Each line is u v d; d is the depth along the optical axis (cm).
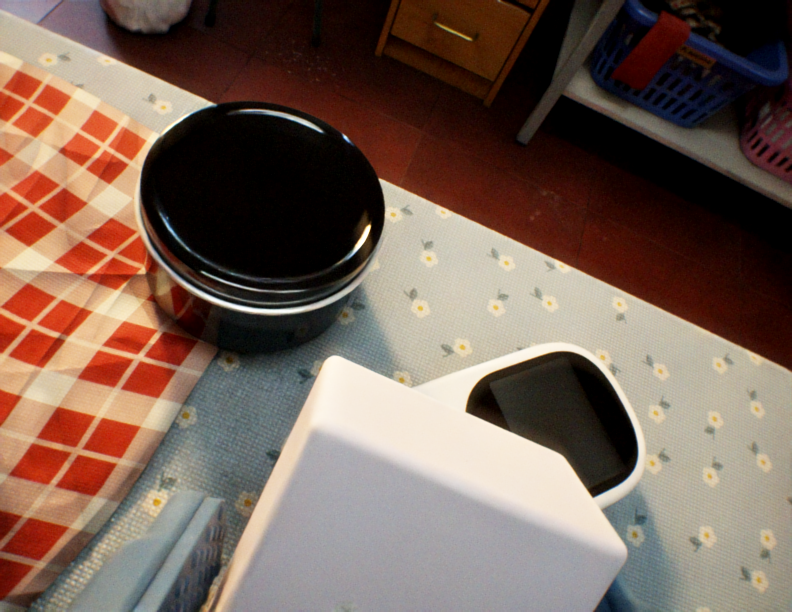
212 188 19.0
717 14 138.5
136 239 22.6
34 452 18.3
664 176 166.9
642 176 164.4
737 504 23.9
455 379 20.8
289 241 18.8
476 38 143.8
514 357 21.8
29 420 18.7
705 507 23.5
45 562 17.0
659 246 153.4
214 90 140.2
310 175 20.4
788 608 22.3
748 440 25.5
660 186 164.4
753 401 26.6
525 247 27.5
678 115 142.6
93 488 18.3
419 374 23.1
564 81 138.4
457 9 141.6
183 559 10.0
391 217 26.2
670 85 140.1
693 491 23.7
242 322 19.1
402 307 24.2
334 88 150.1
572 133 165.1
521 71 172.1
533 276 26.7
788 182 146.5
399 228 26.0
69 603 16.9
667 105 148.0
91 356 20.1
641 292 144.5
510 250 27.0
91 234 22.2
